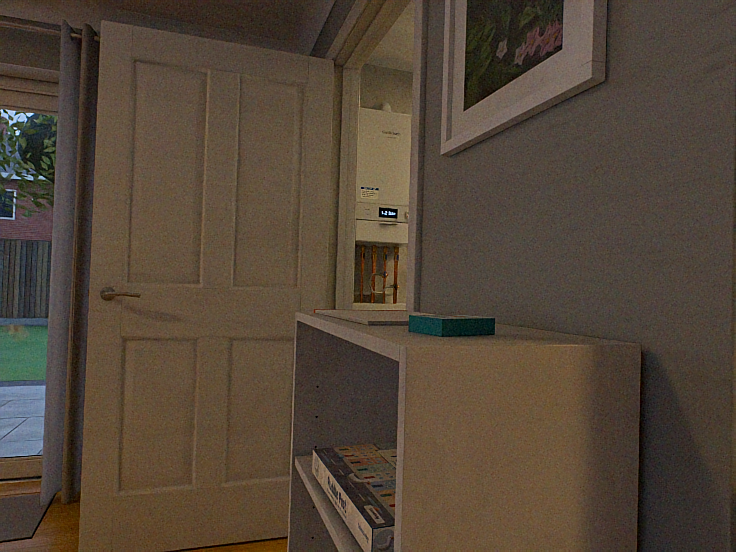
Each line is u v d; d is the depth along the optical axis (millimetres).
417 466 481
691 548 527
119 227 1844
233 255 1977
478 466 502
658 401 571
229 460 1965
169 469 1892
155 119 1889
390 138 2660
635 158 614
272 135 2024
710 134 524
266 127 2017
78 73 2415
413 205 1219
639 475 592
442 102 1072
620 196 634
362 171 2607
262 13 2426
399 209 2673
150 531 1866
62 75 2264
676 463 547
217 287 1949
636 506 568
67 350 2389
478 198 964
